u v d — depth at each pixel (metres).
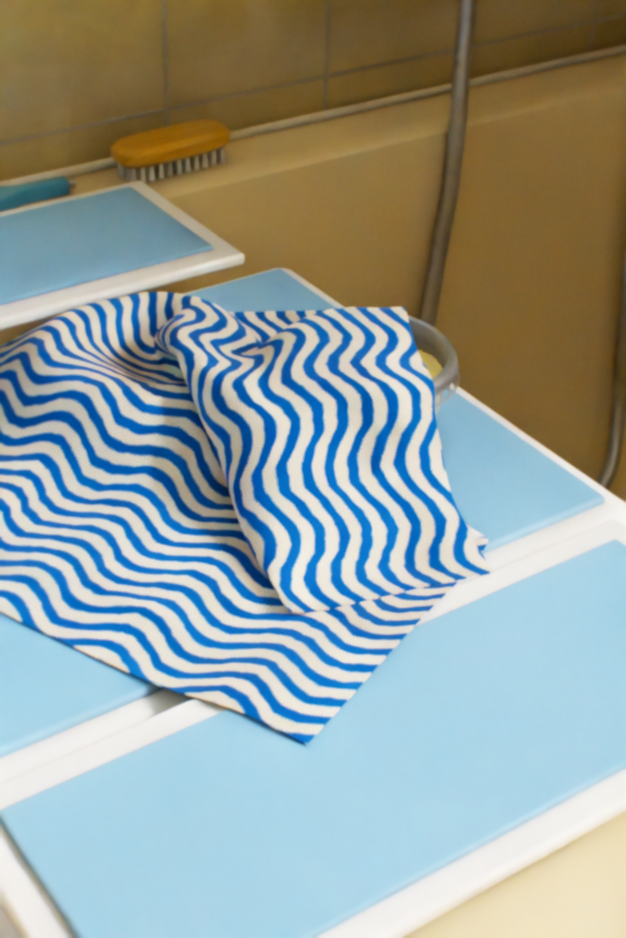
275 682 0.632
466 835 0.565
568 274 1.371
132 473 0.761
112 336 0.850
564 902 0.556
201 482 0.761
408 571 0.706
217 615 0.679
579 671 0.644
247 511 0.720
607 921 0.550
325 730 0.610
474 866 0.556
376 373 0.755
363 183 1.186
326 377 0.752
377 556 0.714
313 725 0.610
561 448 1.456
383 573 0.704
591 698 0.630
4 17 1.029
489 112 1.242
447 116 1.229
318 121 1.210
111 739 0.606
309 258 1.188
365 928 0.531
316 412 0.741
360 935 0.529
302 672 0.637
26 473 0.767
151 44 1.105
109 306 0.861
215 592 0.692
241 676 0.638
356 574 0.702
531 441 0.820
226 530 0.733
